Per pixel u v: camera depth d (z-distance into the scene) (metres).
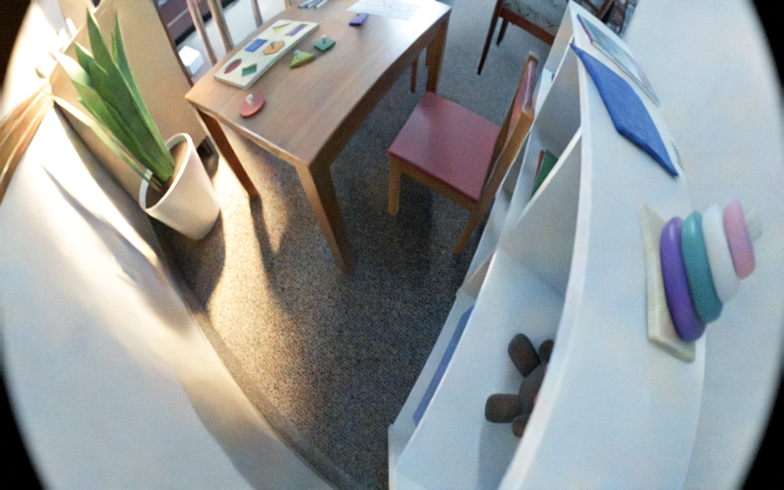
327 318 0.728
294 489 0.349
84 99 0.180
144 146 0.445
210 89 0.457
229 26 1.729
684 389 0.078
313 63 0.467
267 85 0.440
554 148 0.576
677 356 0.090
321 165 0.393
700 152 0.152
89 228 0.247
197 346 0.502
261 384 0.632
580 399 0.097
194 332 0.542
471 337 0.390
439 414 0.340
